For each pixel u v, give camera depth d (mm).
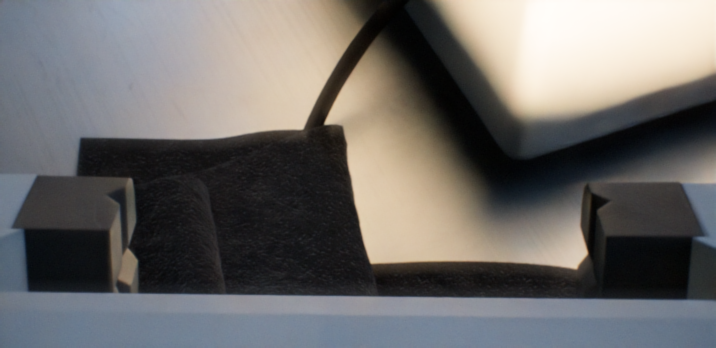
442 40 570
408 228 552
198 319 121
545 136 545
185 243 505
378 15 573
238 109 583
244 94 588
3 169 560
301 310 123
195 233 509
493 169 571
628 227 162
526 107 532
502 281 536
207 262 499
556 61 519
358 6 620
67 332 119
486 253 546
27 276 161
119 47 600
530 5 503
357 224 537
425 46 608
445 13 561
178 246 505
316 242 531
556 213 559
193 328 120
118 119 577
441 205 559
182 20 611
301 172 549
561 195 564
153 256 506
